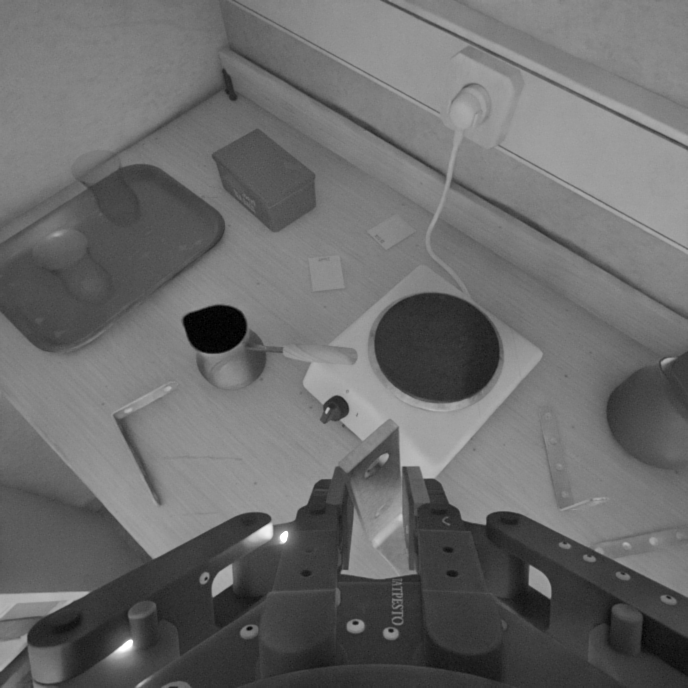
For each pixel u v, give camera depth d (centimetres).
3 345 57.2
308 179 62.3
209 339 56.6
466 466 51.8
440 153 62.8
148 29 65.5
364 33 52.9
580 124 44.0
